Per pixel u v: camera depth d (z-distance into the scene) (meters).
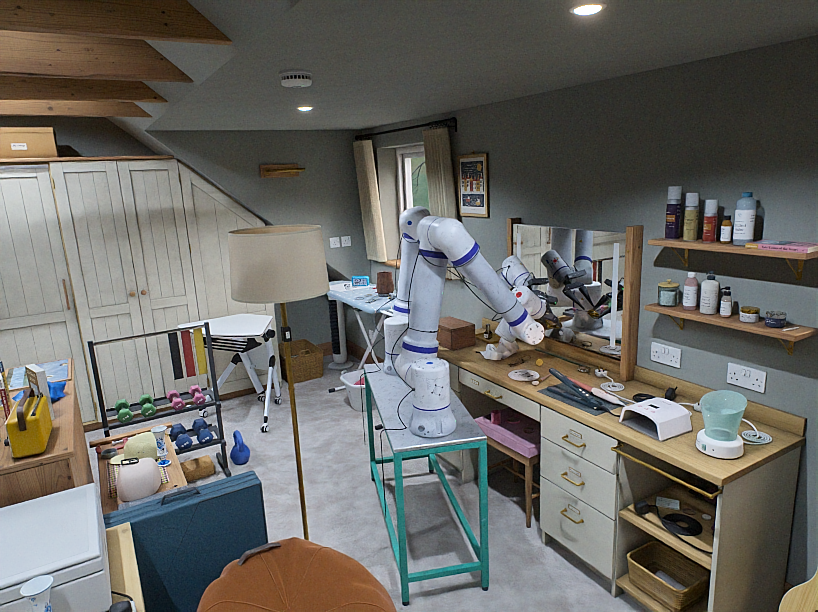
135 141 4.531
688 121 2.266
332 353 5.738
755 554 2.038
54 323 3.948
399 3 1.273
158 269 4.200
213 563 2.207
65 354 4.016
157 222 4.140
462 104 3.271
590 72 2.358
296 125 4.079
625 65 2.231
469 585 2.461
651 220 2.482
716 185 2.208
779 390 2.124
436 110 3.524
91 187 3.892
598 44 1.814
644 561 2.355
